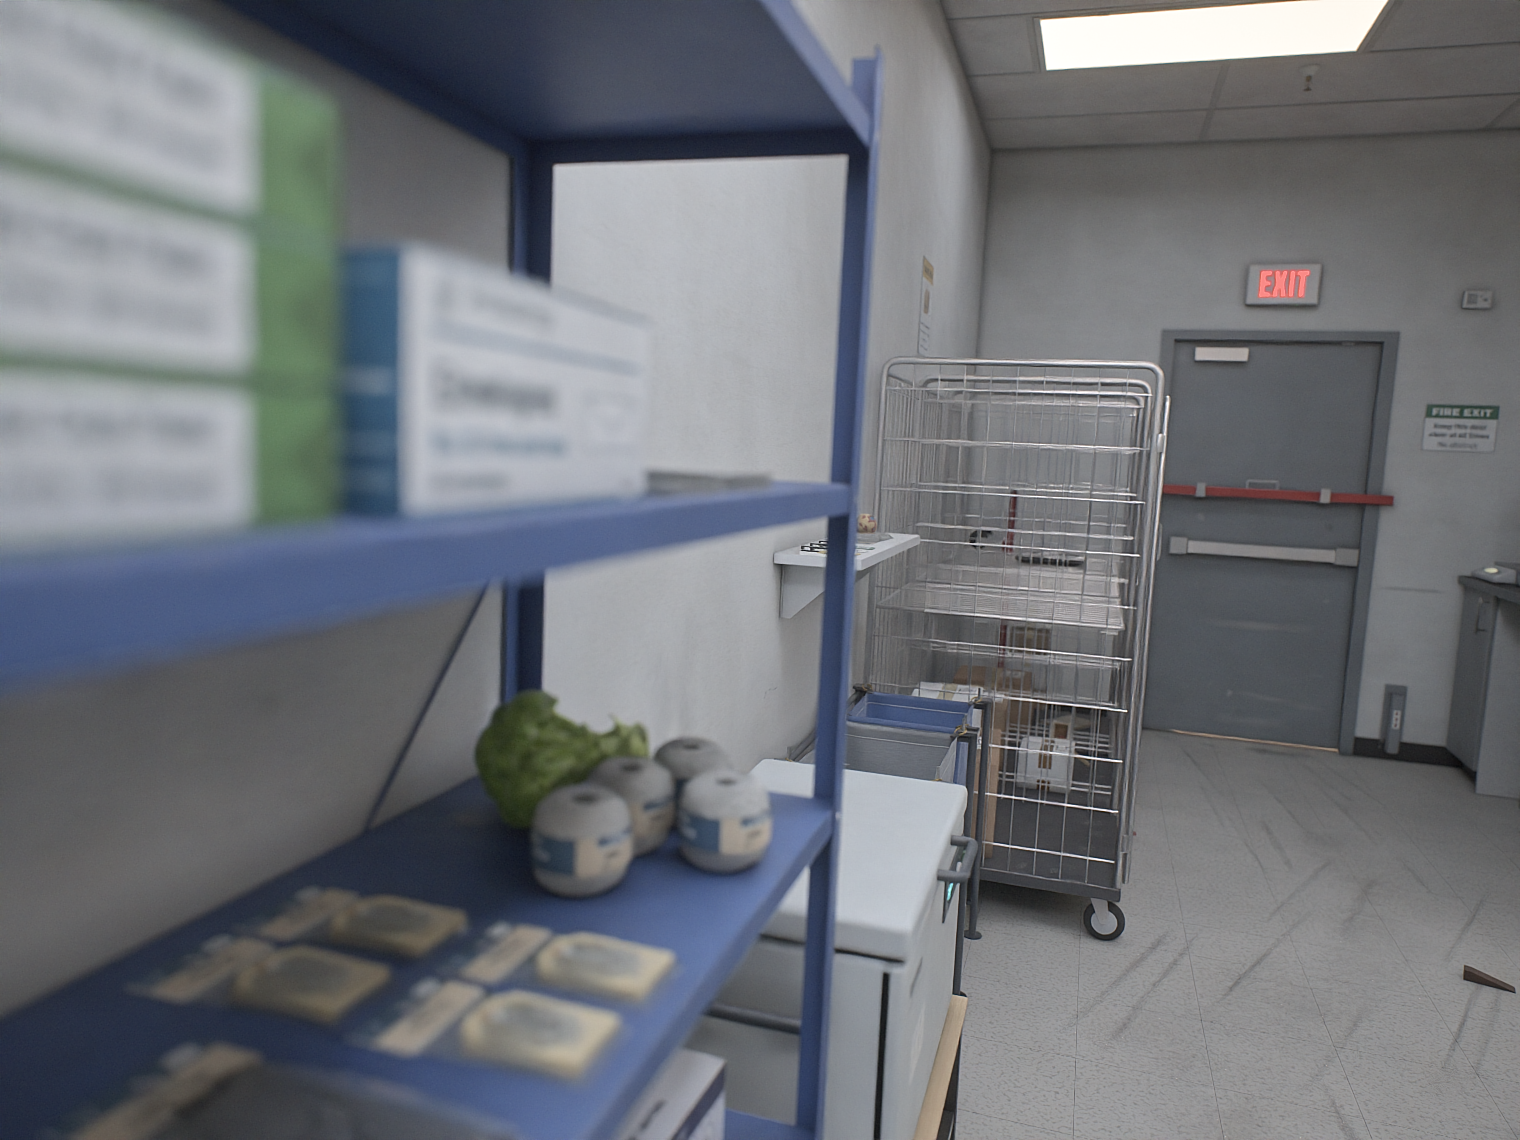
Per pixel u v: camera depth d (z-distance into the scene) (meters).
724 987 1.509
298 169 0.370
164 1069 0.660
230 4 0.825
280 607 0.352
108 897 0.794
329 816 1.020
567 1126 0.624
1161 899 3.515
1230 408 5.464
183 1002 0.739
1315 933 3.321
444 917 0.862
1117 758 3.748
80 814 0.767
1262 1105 2.416
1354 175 5.187
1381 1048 2.682
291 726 0.962
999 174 5.661
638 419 0.660
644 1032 0.726
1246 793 4.702
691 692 1.941
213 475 0.344
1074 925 3.286
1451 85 4.466
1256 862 3.888
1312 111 4.848
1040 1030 2.677
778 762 2.129
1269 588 5.489
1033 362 3.058
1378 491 5.272
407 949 0.816
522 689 1.328
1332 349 5.307
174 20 0.791
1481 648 4.896
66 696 0.748
